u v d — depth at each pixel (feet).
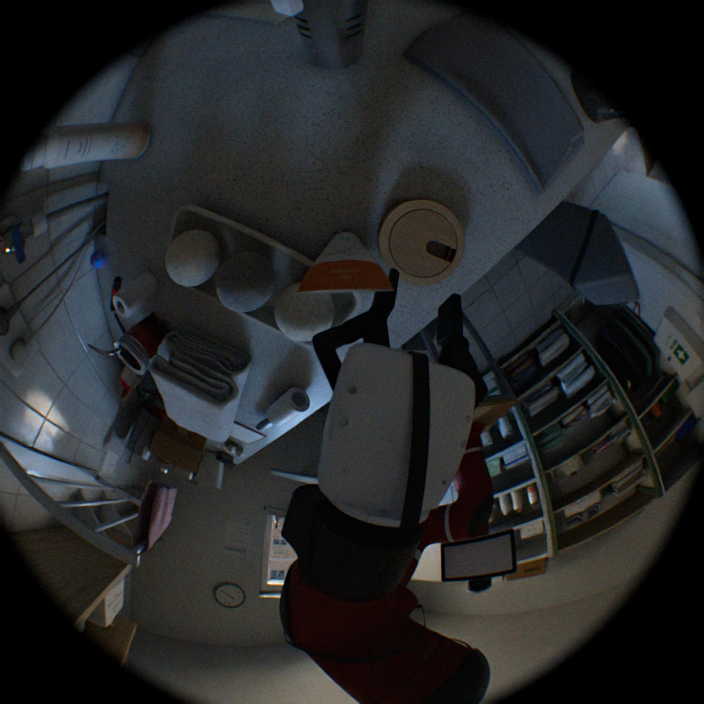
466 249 0.583
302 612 0.172
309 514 0.326
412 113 0.231
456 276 0.676
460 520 1.111
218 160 0.341
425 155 0.349
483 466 1.482
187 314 0.837
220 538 2.774
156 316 0.828
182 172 0.331
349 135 0.326
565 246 1.076
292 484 4.994
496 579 1.478
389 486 0.301
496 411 1.626
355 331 0.431
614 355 1.466
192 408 0.858
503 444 4.619
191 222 0.493
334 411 0.352
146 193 0.331
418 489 0.273
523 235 0.462
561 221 0.969
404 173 0.415
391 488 0.300
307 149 0.365
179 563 1.643
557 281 2.726
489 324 4.123
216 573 2.013
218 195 0.448
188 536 2.301
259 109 0.217
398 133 0.303
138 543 0.326
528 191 0.312
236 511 3.529
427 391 0.353
